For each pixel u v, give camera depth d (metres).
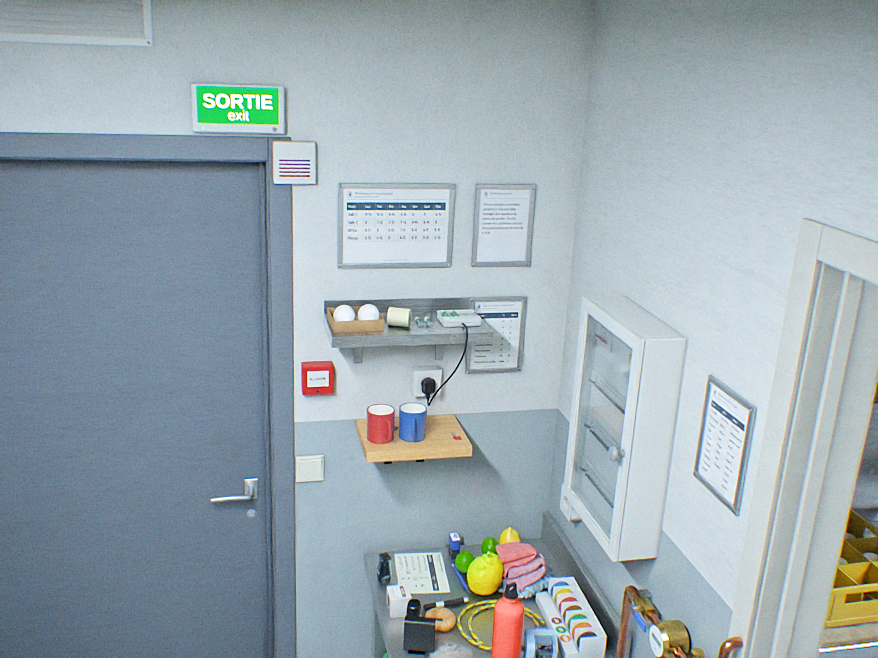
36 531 2.713
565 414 2.726
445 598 2.579
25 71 2.160
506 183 2.517
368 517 2.766
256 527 2.872
